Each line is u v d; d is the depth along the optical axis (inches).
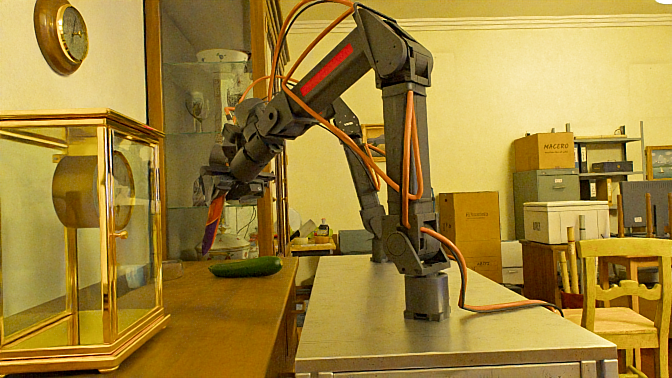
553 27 224.93
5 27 35.72
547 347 19.90
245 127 34.18
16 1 37.19
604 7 214.71
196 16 75.22
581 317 92.66
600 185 216.51
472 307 26.02
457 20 219.97
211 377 20.43
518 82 224.71
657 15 224.98
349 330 23.61
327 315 26.82
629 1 208.90
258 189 37.57
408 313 25.35
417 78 25.75
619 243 81.72
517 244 207.35
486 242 197.66
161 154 64.91
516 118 224.23
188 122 84.29
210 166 34.63
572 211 125.16
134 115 61.03
